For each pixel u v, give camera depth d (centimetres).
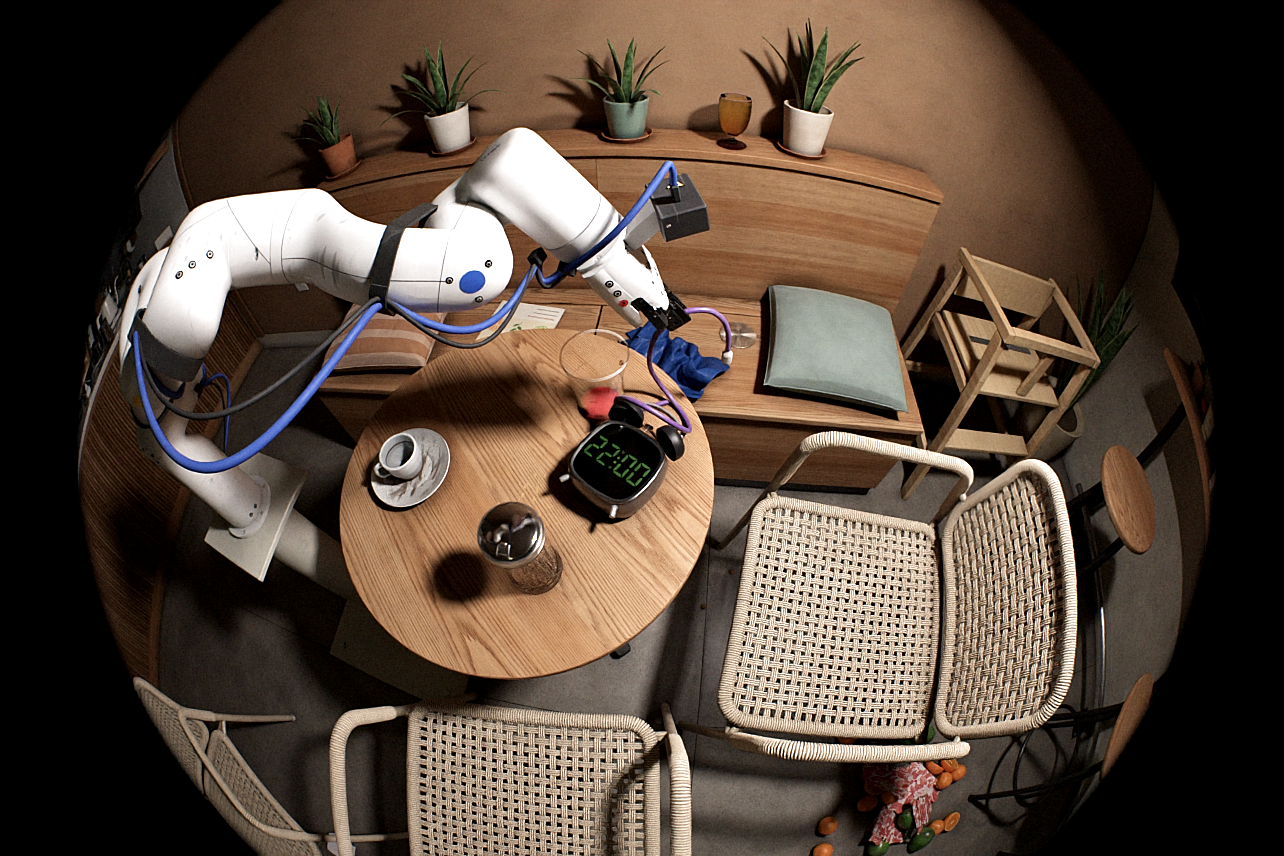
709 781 100.2
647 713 111.4
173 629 105.5
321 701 105.5
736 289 132.1
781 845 87.3
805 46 79.1
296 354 187.9
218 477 51.0
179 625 107.6
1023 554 62.5
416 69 87.2
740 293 133.1
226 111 75.2
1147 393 93.8
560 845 60.3
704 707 112.1
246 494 57.9
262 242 24.9
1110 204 78.2
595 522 63.2
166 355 20.4
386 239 27.7
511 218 36.6
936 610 81.7
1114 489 71.9
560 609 56.6
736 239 117.4
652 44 84.6
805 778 98.7
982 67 65.9
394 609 55.5
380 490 63.9
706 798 97.4
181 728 43.7
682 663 119.1
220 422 165.0
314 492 146.7
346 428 140.8
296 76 77.2
